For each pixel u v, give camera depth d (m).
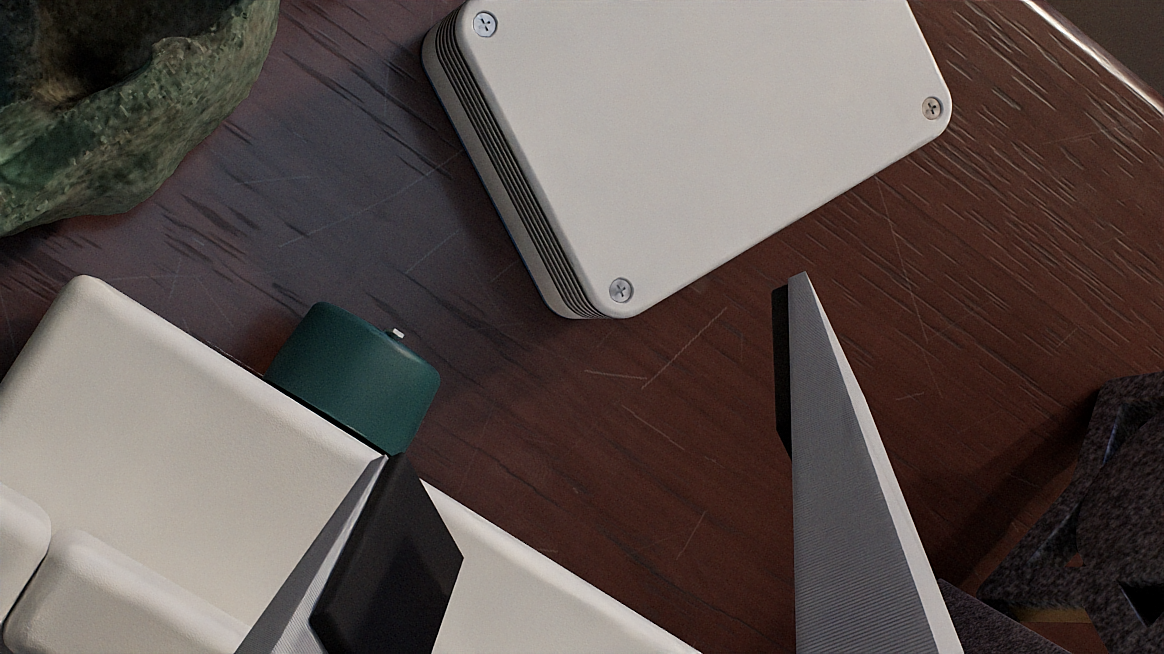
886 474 0.120
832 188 0.316
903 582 0.089
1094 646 0.372
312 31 0.318
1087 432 0.362
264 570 0.253
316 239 0.318
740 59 0.310
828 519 0.100
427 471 0.324
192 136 0.280
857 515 0.099
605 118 0.302
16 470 0.242
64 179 0.264
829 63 0.316
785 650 0.348
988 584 0.347
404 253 0.323
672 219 0.306
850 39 0.317
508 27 0.296
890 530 0.095
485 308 0.328
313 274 0.318
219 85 0.273
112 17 0.279
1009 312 0.365
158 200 0.309
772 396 0.347
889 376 0.356
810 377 0.125
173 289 0.309
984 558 0.363
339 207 0.319
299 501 0.255
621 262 0.303
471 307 0.327
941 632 0.093
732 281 0.345
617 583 0.337
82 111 0.265
